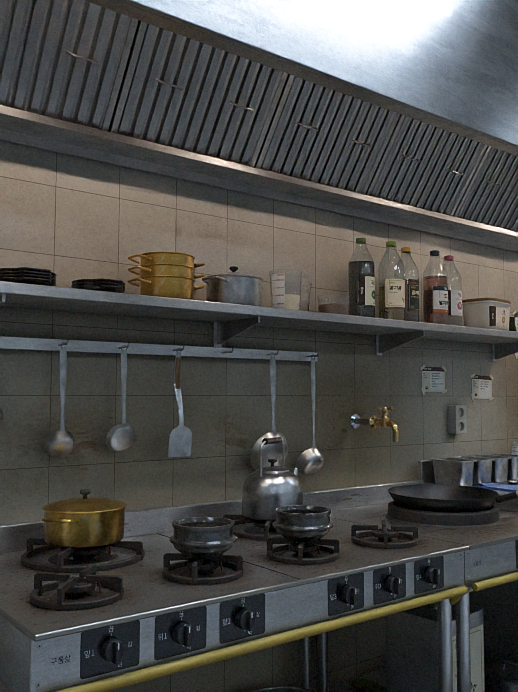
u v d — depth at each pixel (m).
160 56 2.012
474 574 1.962
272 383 2.381
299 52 1.496
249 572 1.631
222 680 2.289
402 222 2.933
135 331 2.170
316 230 2.652
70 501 1.753
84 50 1.899
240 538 2.016
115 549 1.869
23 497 1.935
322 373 2.630
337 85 1.598
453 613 2.184
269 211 2.519
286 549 1.862
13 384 1.936
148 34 1.962
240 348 2.408
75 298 1.785
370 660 2.696
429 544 1.942
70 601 1.351
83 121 2.001
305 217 2.622
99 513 1.697
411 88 1.713
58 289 1.759
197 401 2.292
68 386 2.031
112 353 2.120
